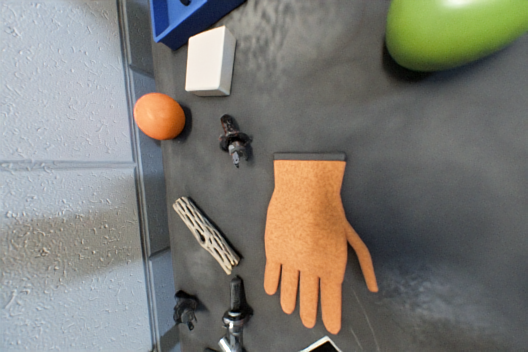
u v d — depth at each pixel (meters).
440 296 0.144
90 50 0.273
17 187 0.207
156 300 0.352
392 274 0.160
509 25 0.082
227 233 0.266
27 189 0.214
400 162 0.151
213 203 0.277
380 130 0.156
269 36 0.205
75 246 0.250
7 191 0.201
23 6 0.216
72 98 0.253
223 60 0.216
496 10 0.079
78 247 0.252
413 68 0.123
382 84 0.153
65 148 0.244
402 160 0.150
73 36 0.256
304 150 0.194
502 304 0.126
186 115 0.294
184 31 0.256
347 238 0.168
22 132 0.212
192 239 0.312
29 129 0.217
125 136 0.313
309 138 0.190
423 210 0.145
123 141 0.309
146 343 0.331
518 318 0.123
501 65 0.118
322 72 0.178
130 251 0.313
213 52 0.216
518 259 0.121
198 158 0.287
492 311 0.129
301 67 0.188
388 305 0.163
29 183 0.215
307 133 0.190
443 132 0.135
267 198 0.224
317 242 0.181
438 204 0.140
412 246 0.151
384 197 0.159
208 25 0.248
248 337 0.260
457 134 0.132
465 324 0.137
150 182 0.350
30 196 0.216
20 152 0.210
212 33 0.214
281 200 0.201
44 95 0.229
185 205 0.281
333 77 0.173
